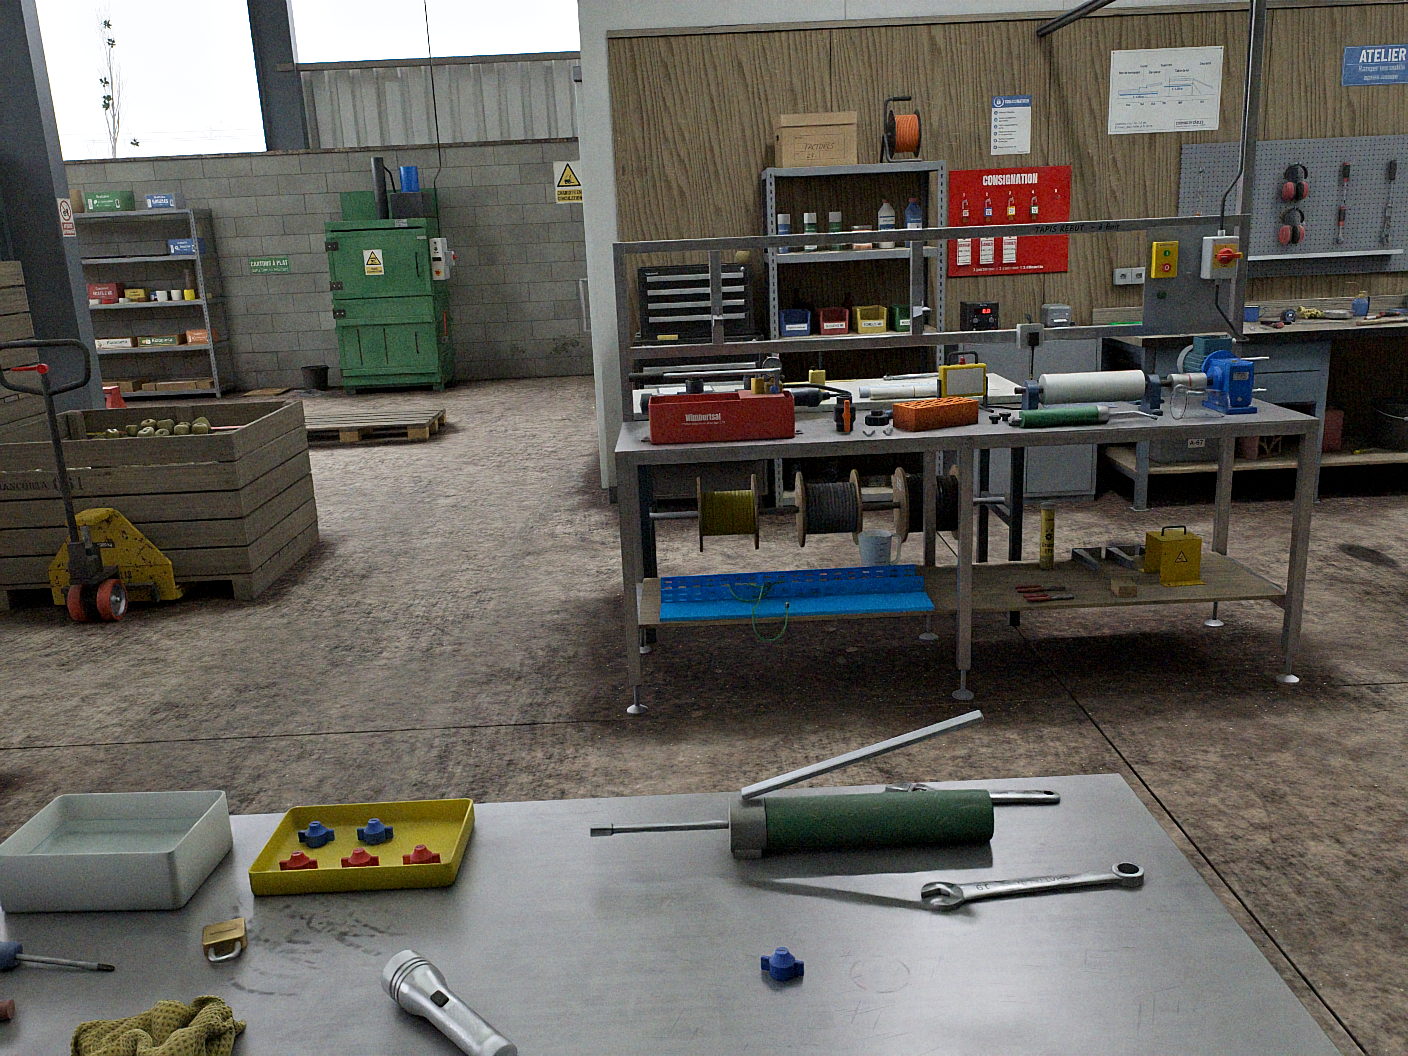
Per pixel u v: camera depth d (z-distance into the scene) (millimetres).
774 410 3732
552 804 1449
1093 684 3972
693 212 6429
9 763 3741
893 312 6290
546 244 12441
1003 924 1166
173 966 1159
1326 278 6575
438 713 3978
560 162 12231
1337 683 3891
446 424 9921
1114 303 6592
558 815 1422
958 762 3457
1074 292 6572
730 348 4156
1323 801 3142
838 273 6525
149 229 12336
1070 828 1339
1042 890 1221
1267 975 1072
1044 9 6214
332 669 4426
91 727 3993
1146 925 1154
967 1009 1045
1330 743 3470
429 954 1160
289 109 12194
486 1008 1075
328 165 12203
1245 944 1118
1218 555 4325
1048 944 1131
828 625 4658
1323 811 3092
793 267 6513
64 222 7378
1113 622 4548
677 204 6417
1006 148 6368
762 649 4431
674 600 4033
